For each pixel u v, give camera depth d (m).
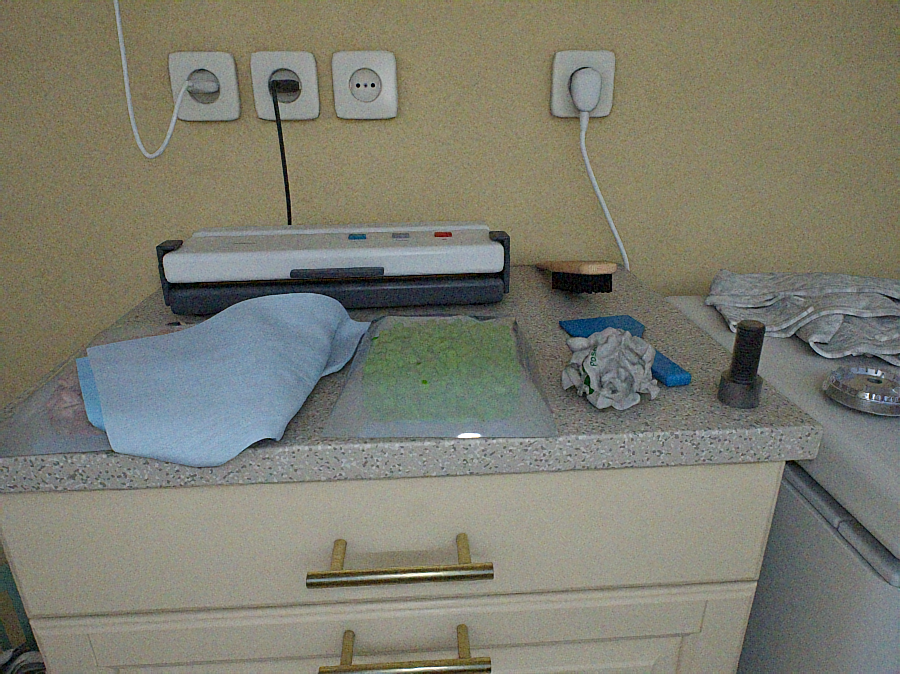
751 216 0.868
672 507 0.483
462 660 0.479
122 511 0.452
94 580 0.473
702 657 0.548
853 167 0.851
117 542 0.462
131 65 0.746
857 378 0.537
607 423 0.446
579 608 0.516
